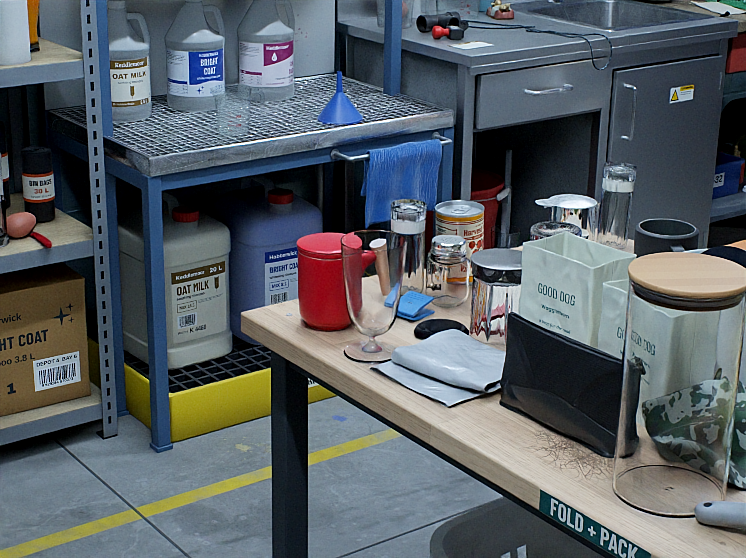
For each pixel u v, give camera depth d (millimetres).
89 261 3879
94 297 3920
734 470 1534
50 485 3292
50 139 3638
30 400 3433
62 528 3109
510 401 1695
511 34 3964
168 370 3612
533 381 1661
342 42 4127
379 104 3775
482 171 4249
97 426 3586
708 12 4490
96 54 3208
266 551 3030
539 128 4299
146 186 3233
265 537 3085
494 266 1858
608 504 1483
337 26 4121
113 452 3453
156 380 3393
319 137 3469
